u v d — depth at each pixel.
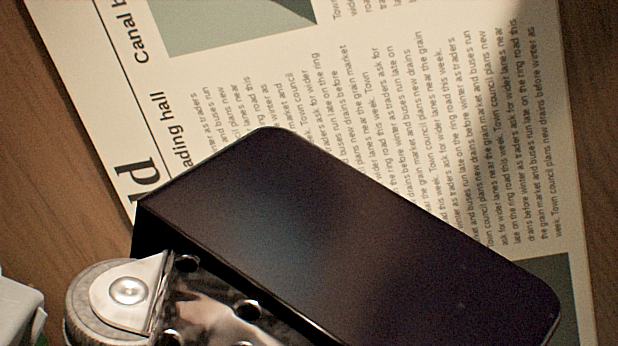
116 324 0.069
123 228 0.370
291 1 0.301
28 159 0.352
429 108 0.323
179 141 0.338
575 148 0.332
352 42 0.309
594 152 0.333
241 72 0.319
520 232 0.354
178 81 0.323
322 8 0.302
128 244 0.375
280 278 0.073
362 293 0.074
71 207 0.365
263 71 0.318
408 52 0.310
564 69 0.312
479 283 0.079
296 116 0.328
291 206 0.081
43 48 0.322
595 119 0.324
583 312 0.377
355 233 0.080
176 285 0.074
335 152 0.337
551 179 0.338
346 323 0.071
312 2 0.301
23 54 0.324
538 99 0.318
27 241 0.377
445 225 0.085
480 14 0.300
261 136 0.089
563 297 0.373
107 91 0.327
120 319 0.070
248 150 0.087
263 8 0.303
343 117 0.327
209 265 0.076
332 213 0.082
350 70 0.315
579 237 0.353
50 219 0.369
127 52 0.317
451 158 0.335
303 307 0.071
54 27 0.313
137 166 0.347
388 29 0.305
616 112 0.322
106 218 0.367
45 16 0.311
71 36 0.315
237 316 0.072
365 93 0.321
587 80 0.315
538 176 0.337
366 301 0.073
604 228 0.354
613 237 0.356
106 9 0.307
